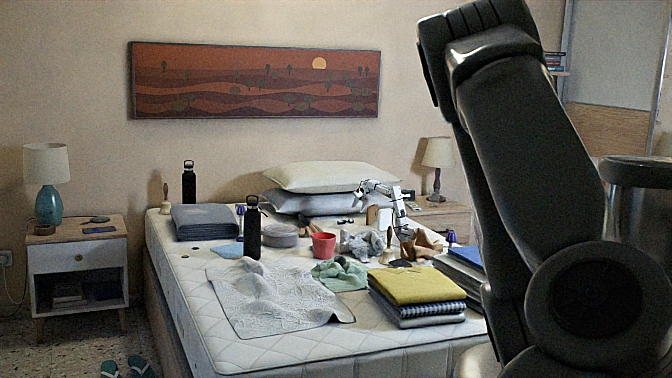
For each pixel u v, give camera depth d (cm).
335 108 370.0
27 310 330.7
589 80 407.9
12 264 324.1
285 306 215.8
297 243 287.0
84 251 298.1
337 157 380.5
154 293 297.9
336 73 365.5
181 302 225.3
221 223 286.7
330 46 363.4
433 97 52.2
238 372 174.2
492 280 63.3
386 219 311.3
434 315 206.0
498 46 42.7
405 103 390.0
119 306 312.2
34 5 302.4
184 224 282.1
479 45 45.1
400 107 389.3
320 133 372.9
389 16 373.2
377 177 336.0
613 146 392.3
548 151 35.9
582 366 28.0
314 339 193.2
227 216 294.9
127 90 326.8
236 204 337.2
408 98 390.0
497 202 36.1
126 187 337.3
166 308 266.6
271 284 235.3
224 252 269.2
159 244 284.9
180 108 336.3
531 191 34.9
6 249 321.5
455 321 207.9
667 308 27.4
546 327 29.5
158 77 328.5
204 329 198.2
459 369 94.1
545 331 29.4
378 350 190.4
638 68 372.0
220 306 214.9
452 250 238.3
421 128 398.2
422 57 51.4
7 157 312.4
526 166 36.1
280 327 199.6
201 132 346.1
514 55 41.9
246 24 342.5
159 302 279.3
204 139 347.6
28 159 296.2
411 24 379.8
